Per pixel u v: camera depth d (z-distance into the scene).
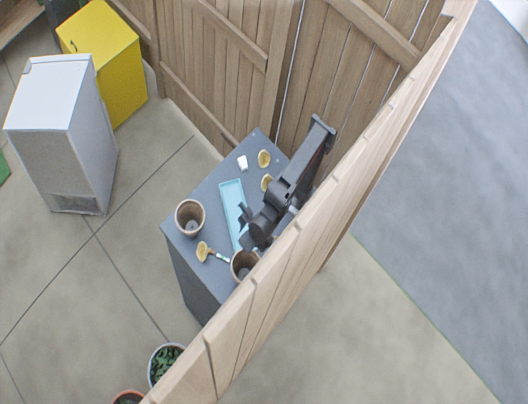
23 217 2.287
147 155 2.637
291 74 1.729
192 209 1.377
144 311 2.207
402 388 2.234
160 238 2.410
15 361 1.887
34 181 2.025
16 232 2.233
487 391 2.269
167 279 2.311
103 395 1.955
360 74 1.421
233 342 0.736
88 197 2.185
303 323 2.330
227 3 1.671
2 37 2.536
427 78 1.039
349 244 2.594
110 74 2.310
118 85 2.441
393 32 1.169
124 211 2.442
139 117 2.755
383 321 2.404
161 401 0.451
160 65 2.542
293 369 2.206
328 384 2.195
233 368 1.272
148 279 2.290
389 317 2.421
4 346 1.902
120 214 2.429
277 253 0.558
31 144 1.728
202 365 0.561
